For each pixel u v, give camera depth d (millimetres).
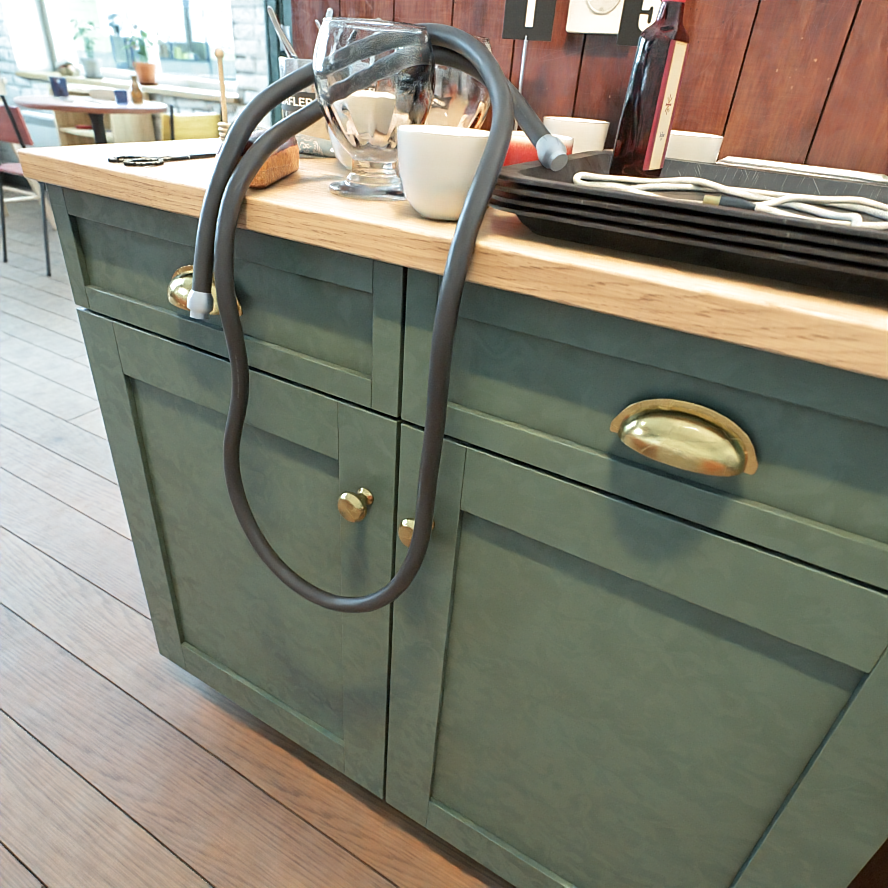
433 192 478
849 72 663
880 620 429
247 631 913
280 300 599
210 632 976
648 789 626
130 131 3770
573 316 449
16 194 4601
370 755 867
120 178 607
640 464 478
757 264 406
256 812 958
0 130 2847
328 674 848
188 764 1015
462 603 650
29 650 1182
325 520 708
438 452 518
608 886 729
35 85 4307
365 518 659
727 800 579
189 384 717
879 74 652
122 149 724
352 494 615
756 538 449
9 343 2358
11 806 940
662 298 397
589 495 506
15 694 1101
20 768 990
